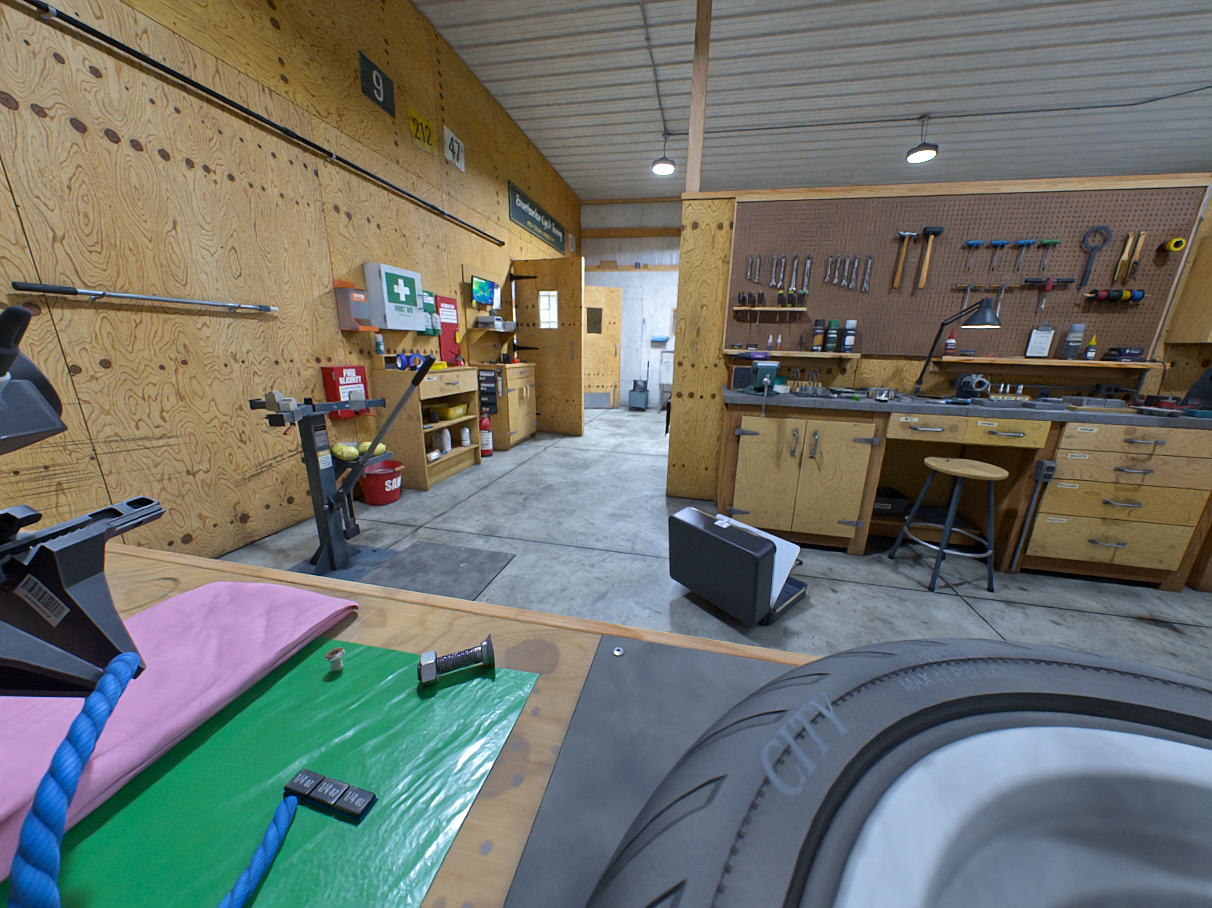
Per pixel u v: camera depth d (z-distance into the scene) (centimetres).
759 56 343.4
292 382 234.3
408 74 301.6
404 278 295.1
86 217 152.9
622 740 26.9
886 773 14.9
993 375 246.2
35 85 139.4
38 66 139.7
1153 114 408.8
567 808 22.8
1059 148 480.4
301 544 220.8
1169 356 227.3
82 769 14.7
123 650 20.8
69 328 150.9
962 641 20.7
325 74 239.5
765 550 149.1
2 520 19.8
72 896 19.0
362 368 270.0
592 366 696.8
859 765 14.9
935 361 248.7
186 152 180.0
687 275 266.3
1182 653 158.9
